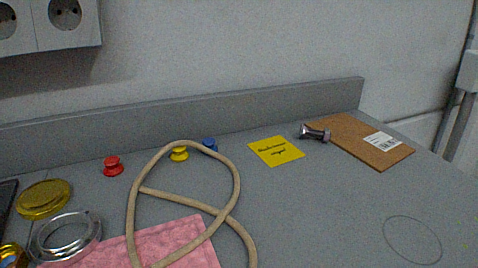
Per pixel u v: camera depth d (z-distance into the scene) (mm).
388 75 664
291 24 479
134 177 366
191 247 261
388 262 267
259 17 446
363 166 421
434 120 883
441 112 890
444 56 758
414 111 793
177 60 413
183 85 433
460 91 901
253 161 416
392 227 310
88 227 262
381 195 361
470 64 700
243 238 281
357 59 590
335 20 519
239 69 468
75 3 293
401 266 263
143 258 253
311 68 541
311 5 481
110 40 358
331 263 266
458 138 848
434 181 393
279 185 369
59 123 350
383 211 334
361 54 590
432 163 438
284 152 442
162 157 412
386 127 551
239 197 344
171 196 327
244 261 264
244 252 273
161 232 283
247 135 488
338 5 508
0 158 327
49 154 359
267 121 518
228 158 420
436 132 927
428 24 661
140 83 401
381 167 413
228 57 449
